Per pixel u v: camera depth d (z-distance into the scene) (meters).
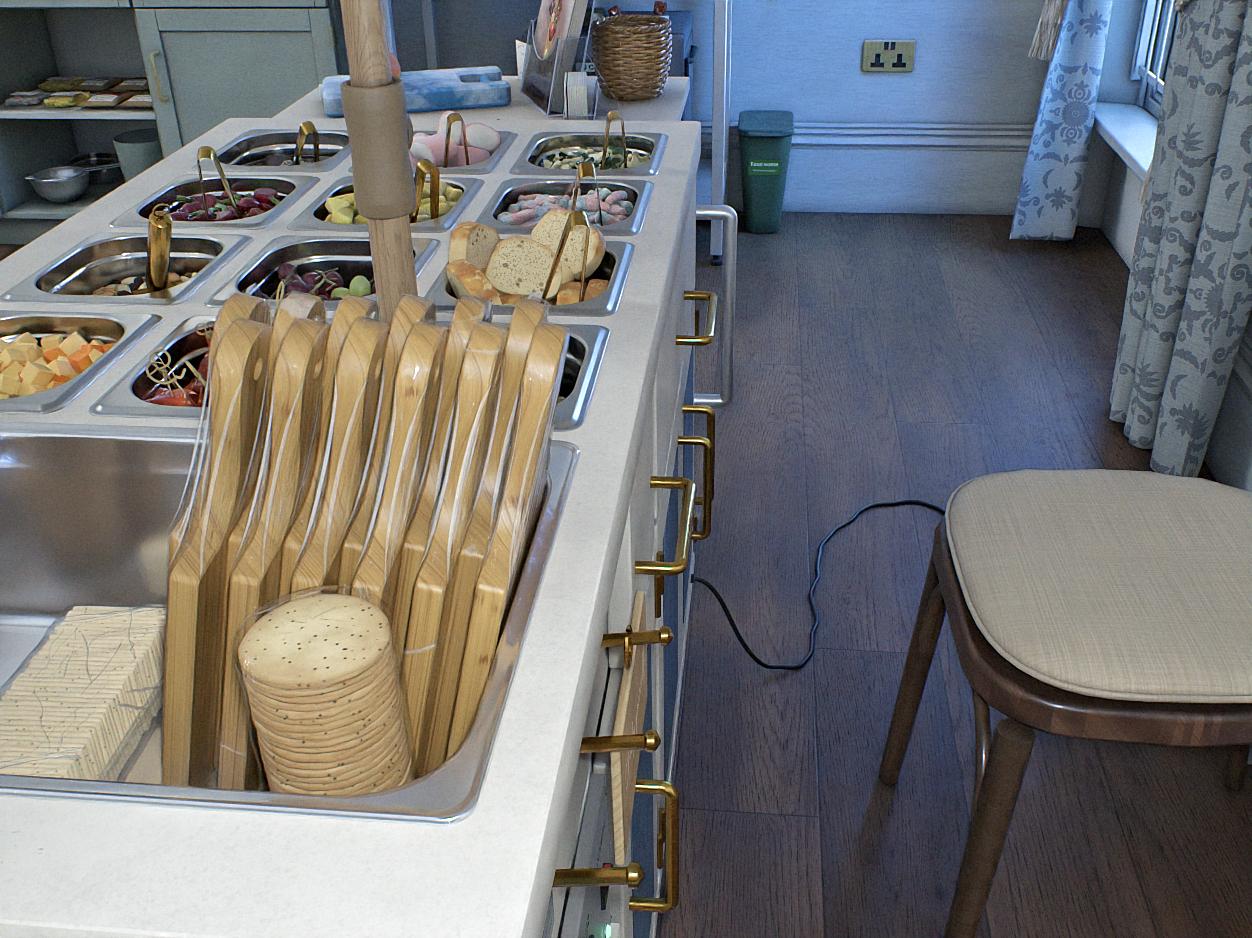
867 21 3.459
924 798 1.585
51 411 0.825
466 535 0.629
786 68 3.546
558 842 0.525
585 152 1.427
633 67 1.633
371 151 0.877
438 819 0.490
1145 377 2.319
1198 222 2.156
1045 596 1.139
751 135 3.360
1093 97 3.172
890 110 3.574
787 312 3.027
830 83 3.554
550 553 0.659
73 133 3.819
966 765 1.636
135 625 0.774
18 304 1.000
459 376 0.622
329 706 0.528
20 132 3.547
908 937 1.396
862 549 2.096
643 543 0.916
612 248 1.081
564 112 1.565
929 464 2.349
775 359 2.784
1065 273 3.226
